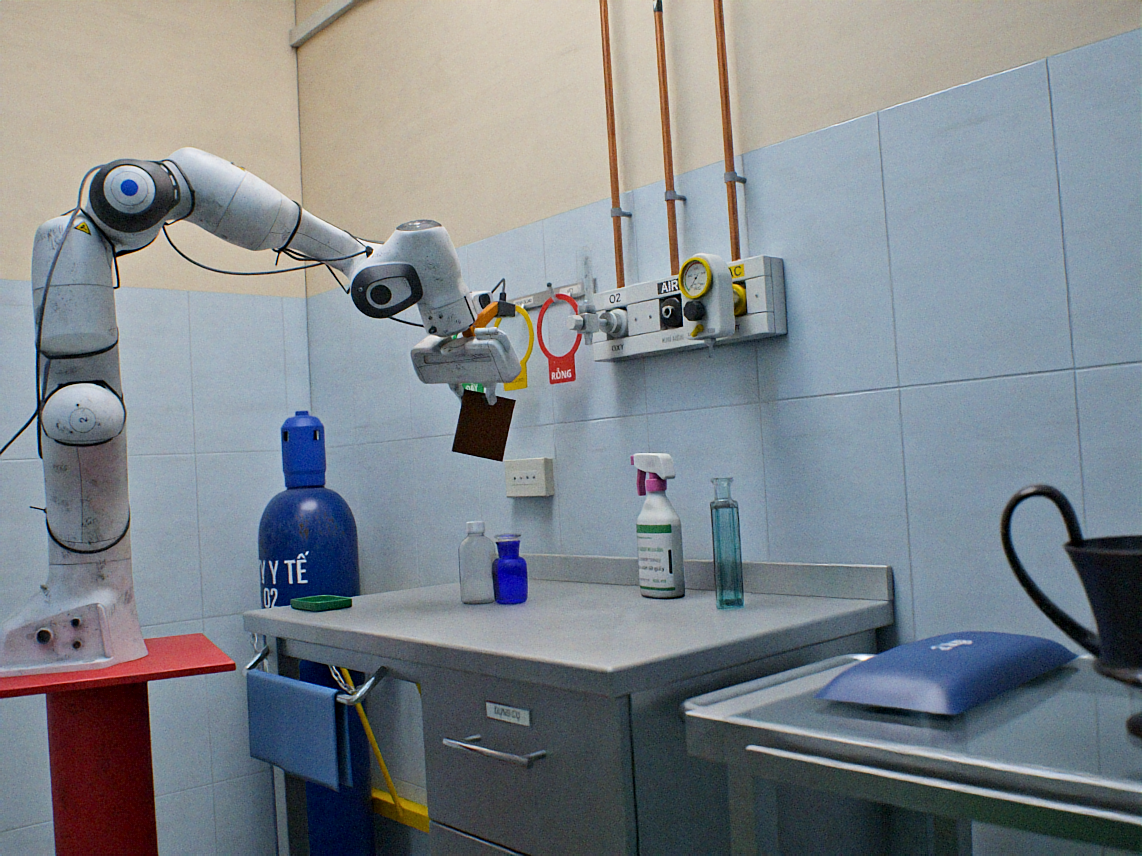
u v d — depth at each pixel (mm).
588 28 1956
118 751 1430
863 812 1452
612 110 1860
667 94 1764
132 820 1437
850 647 1454
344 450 2648
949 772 855
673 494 1816
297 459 2423
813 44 1585
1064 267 1309
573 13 1986
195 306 2581
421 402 2386
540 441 2078
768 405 1661
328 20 2654
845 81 1545
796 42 1608
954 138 1416
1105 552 837
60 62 2398
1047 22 1317
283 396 2722
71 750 1411
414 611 1690
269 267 2721
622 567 1892
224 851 2532
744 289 1637
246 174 1575
